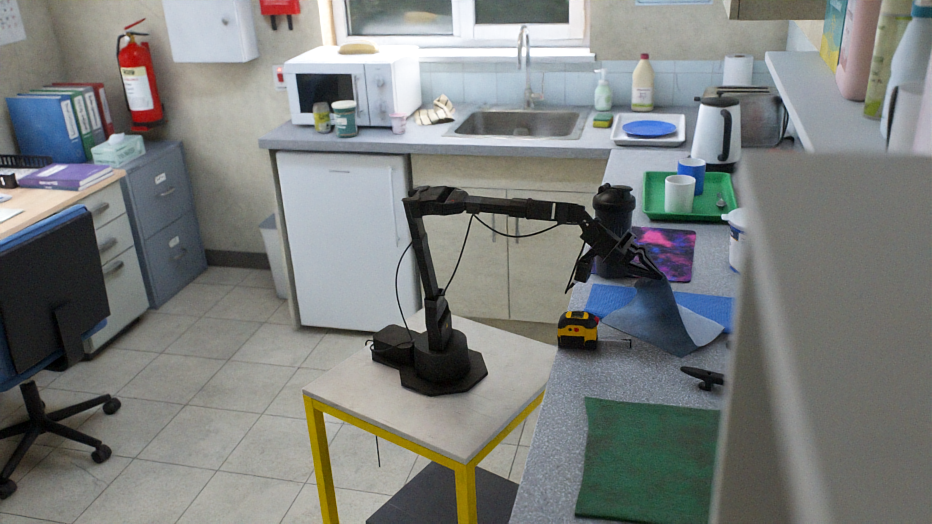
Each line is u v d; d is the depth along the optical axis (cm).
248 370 329.7
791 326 26.8
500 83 345.6
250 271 419.0
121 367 336.8
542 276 314.7
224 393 314.9
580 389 147.3
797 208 36.3
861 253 31.7
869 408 22.5
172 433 292.5
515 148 291.0
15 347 240.5
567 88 339.1
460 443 162.5
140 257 372.4
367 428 174.2
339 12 365.7
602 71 324.5
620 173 257.0
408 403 176.3
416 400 177.1
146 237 372.2
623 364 154.3
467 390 179.2
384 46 341.1
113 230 344.5
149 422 299.6
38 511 257.7
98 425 299.4
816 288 29.2
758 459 50.8
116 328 350.4
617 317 169.8
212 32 353.5
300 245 336.1
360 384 184.1
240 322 368.1
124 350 349.8
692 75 324.0
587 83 336.1
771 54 162.1
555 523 116.5
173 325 368.6
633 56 326.9
